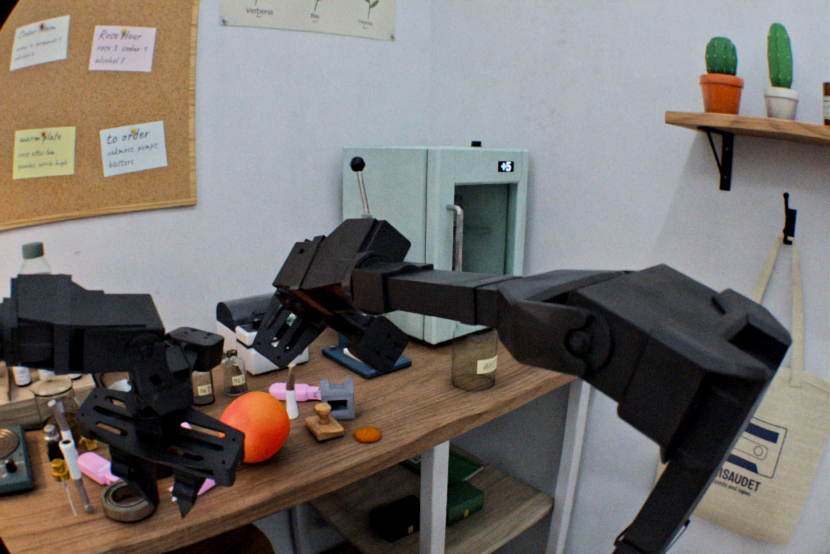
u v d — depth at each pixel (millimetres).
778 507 872
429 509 914
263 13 1120
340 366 1054
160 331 340
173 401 368
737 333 207
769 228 881
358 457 740
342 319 536
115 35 901
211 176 1133
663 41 971
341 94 1311
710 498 991
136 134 987
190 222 1122
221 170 1146
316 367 1045
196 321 1173
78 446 691
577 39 1120
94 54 881
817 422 810
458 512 1222
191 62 1031
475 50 1346
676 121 821
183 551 870
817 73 743
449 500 1235
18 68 766
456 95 1422
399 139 1461
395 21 1367
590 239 1188
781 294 879
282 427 694
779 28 713
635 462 1169
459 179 1092
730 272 954
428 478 902
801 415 836
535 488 1364
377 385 975
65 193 910
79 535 501
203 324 1186
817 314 825
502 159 1168
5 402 683
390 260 391
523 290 249
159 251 1085
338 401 835
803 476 832
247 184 1196
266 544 918
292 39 1188
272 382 970
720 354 178
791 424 850
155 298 1098
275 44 1163
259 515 632
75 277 966
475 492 1268
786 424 857
